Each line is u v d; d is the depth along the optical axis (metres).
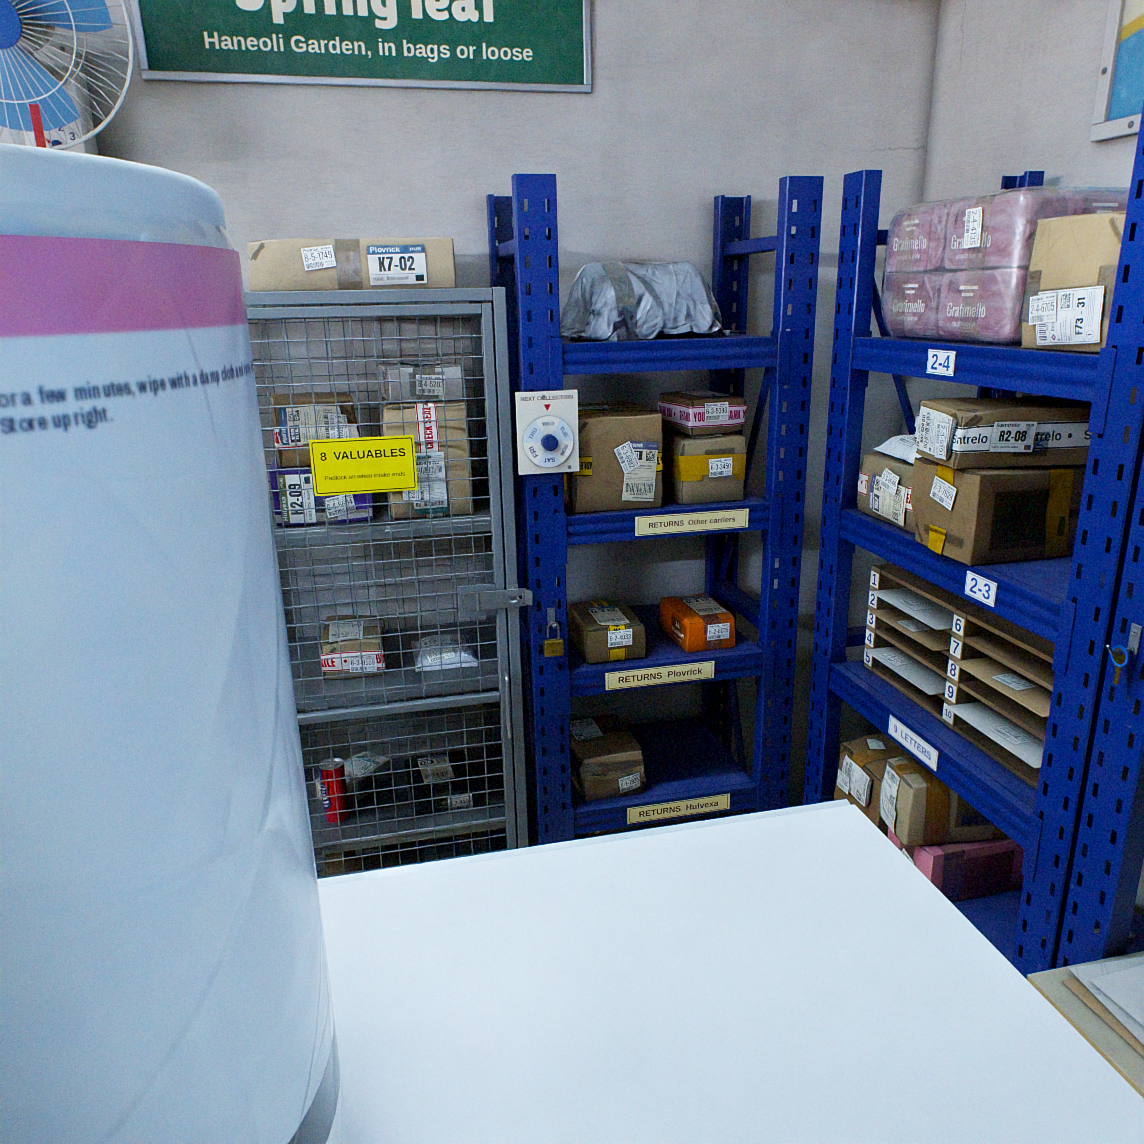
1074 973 1.257
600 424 1.888
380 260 1.711
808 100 2.182
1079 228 1.262
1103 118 1.722
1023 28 1.931
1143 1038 1.147
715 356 1.871
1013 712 1.560
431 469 1.857
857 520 1.863
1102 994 1.219
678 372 2.304
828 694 2.054
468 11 1.956
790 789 2.766
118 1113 0.147
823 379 2.400
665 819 2.177
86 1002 0.139
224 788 0.155
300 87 1.932
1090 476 1.247
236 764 0.157
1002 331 1.455
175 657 0.142
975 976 0.281
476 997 0.276
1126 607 1.206
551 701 2.013
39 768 0.128
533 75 2.021
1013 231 1.412
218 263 0.147
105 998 0.141
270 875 0.170
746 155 2.186
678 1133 0.230
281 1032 0.176
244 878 0.162
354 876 0.336
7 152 0.114
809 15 2.126
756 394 2.369
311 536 1.818
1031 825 1.422
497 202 2.060
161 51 1.851
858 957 0.289
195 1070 0.157
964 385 2.218
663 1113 0.236
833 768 2.121
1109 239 1.214
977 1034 0.259
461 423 1.857
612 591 2.438
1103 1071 0.246
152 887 0.144
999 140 2.029
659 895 0.321
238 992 0.163
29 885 0.130
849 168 2.252
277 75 1.906
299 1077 0.184
